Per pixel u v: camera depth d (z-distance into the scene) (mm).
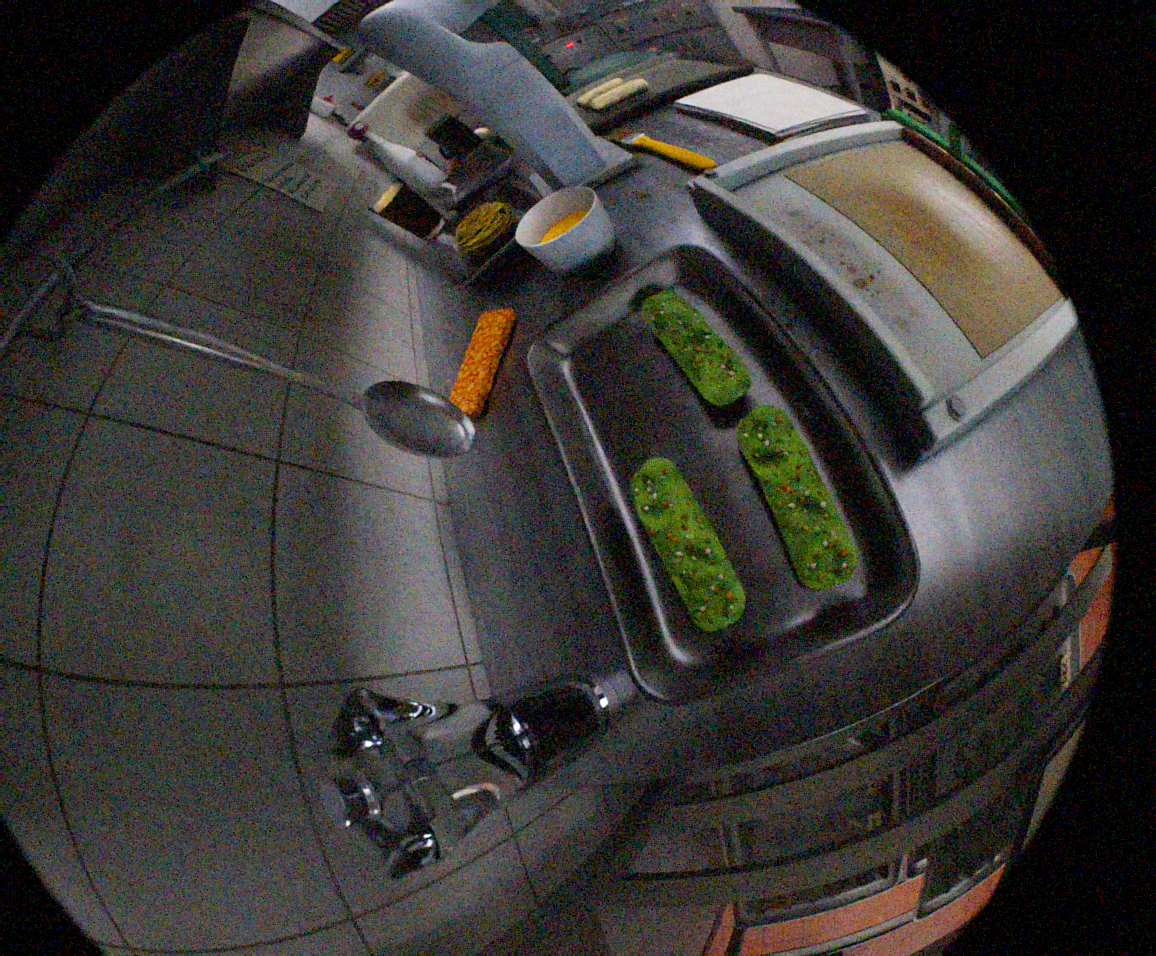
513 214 344
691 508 191
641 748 203
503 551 296
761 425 168
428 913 145
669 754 191
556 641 254
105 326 71
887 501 118
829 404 142
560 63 914
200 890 63
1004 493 74
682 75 217
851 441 134
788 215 150
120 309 74
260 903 83
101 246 83
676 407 222
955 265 64
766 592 174
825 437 156
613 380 254
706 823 258
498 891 190
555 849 251
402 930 125
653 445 229
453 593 309
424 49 108
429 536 315
